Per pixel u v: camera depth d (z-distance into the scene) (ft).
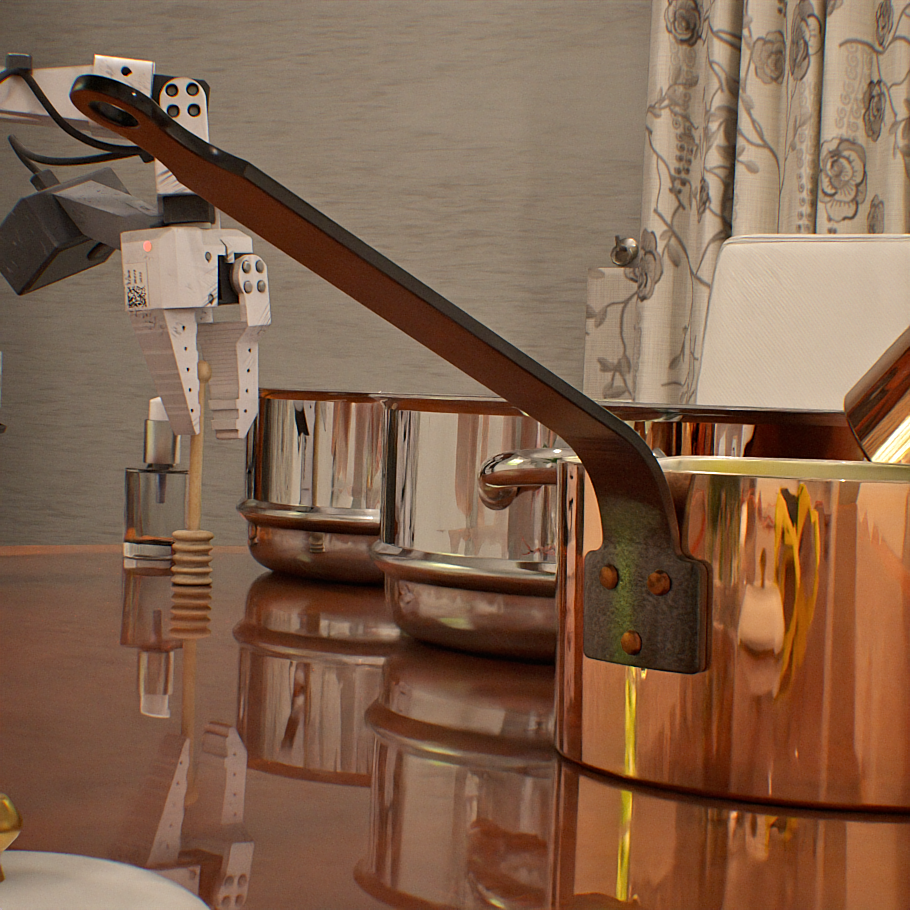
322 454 3.521
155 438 3.937
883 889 1.478
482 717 2.179
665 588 1.783
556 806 1.729
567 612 1.932
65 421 8.903
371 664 2.559
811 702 1.747
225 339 3.494
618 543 1.826
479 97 8.057
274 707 2.198
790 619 1.749
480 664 2.594
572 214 7.899
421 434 2.680
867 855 1.586
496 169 8.030
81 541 8.876
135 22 8.724
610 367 7.766
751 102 7.067
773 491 1.749
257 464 3.650
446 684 2.410
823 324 5.074
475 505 2.607
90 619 2.928
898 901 1.445
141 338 3.402
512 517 2.578
